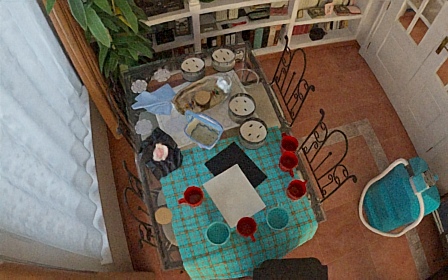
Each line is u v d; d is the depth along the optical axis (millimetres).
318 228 2250
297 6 2391
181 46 2496
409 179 1602
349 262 2126
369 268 2096
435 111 2154
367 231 2229
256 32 2621
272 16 2530
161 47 2402
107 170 2196
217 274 1467
